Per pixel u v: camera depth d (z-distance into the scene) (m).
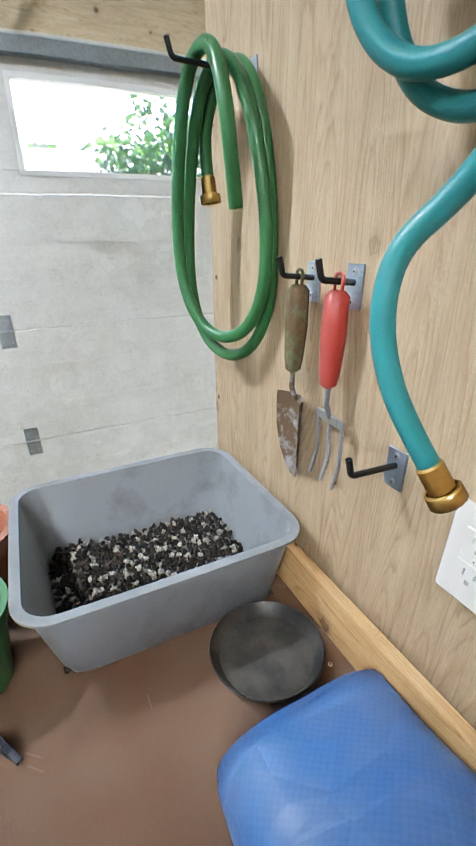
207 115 0.595
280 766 0.379
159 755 0.470
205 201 0.647
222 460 0.839
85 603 0.656
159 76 1.622
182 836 0.400
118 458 2.239
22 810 0.417
